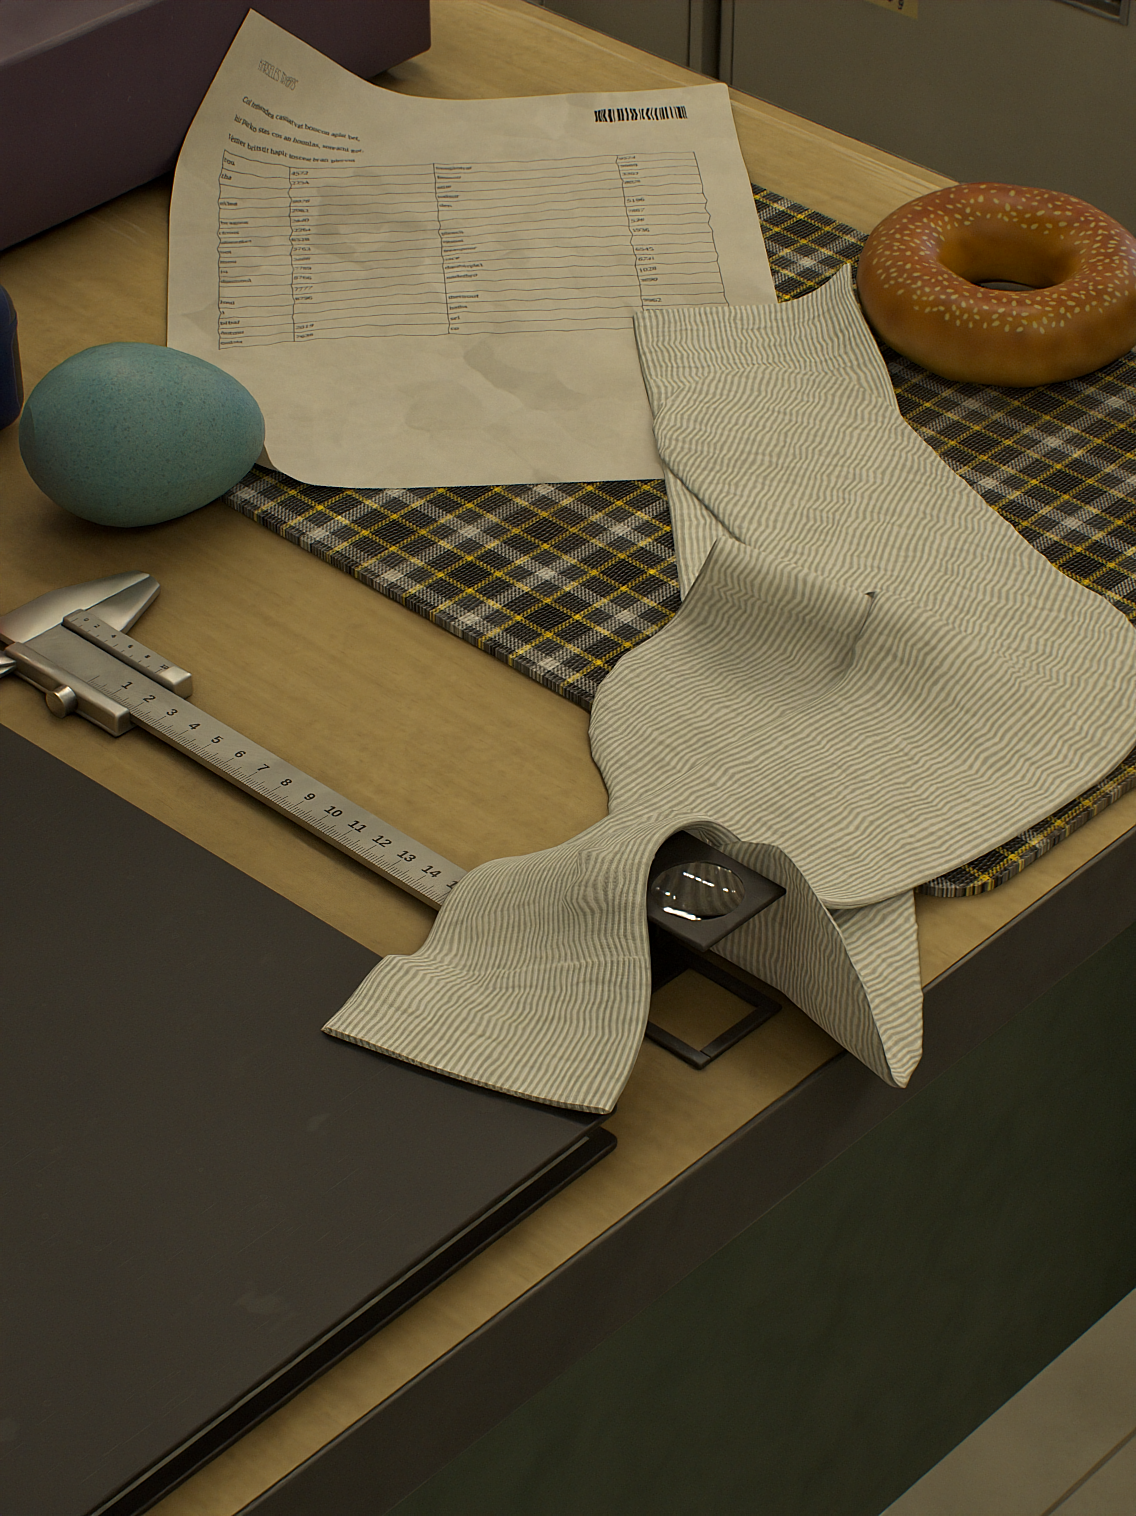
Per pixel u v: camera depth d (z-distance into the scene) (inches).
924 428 48.09
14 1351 34.35
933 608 44.41
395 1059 37.59
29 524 46.58
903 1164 48.01
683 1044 38.54
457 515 46.48
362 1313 35.41
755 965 39.16
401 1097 37.13
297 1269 35.20
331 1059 37.59
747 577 42.98
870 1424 50.73
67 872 40.03
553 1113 36.94
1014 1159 50.55
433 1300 35.69
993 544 45.69
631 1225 36.66
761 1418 48.07
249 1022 38.05
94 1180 36.18
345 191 53.48
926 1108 47.81
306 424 48.17
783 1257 46.56
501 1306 35.62
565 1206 36.72
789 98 112.30
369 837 41.11
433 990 38.23
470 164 54.13
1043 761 42.07
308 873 40.95
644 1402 45.41
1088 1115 51.79
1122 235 49.59
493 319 50.31
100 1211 35.84
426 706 43.45
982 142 107.53
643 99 55.71
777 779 41.70
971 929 40.14
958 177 108.84
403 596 45.04
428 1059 37.42
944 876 40.67
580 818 41.73
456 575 45.40
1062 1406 80.72
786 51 111.48
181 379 45.36
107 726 42.97
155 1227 35.66
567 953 38.17
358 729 43.09
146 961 38.84
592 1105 36.76
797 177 53.85
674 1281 37.84
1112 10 102.16
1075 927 41.41
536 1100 37.05
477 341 49.85
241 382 49.01
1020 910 40.40
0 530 46.47
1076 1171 52.31
